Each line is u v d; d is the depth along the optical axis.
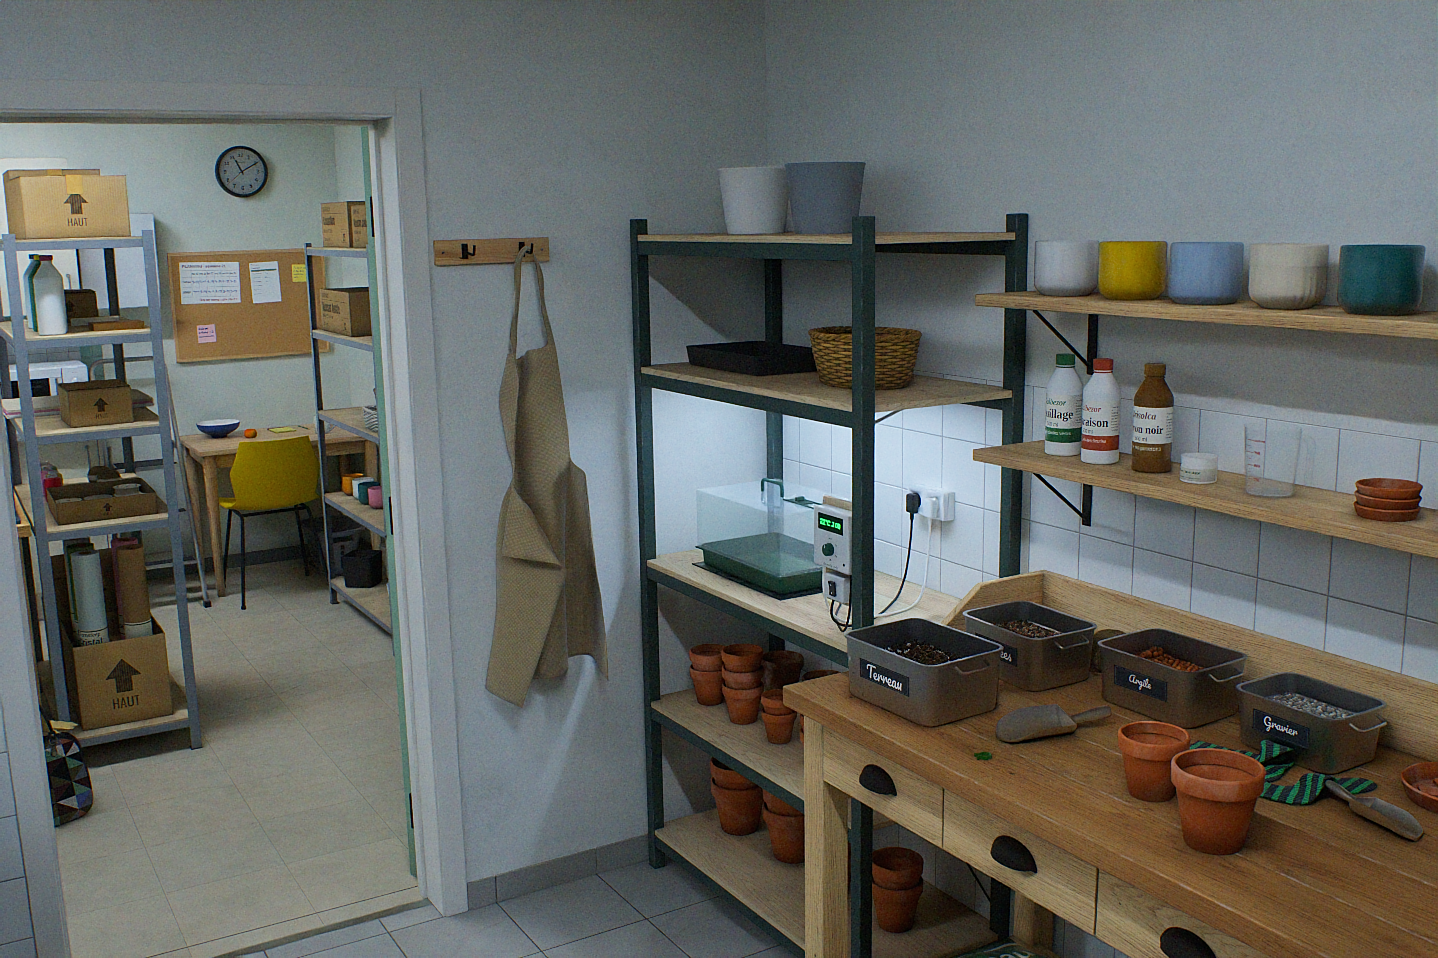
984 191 3.025
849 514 2.859
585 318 3.533
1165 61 2.559
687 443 3.753
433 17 3.204
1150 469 2.533
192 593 6.787
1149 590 2.744
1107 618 2.823
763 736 3.473
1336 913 1.757
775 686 3.721
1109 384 2.607
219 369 7.092
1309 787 2.115
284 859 3.921
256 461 6.432
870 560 2.832
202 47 2.950
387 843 4.017
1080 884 2.070
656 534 3.746
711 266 3.705
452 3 3.223
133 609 4.662
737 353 3.666
